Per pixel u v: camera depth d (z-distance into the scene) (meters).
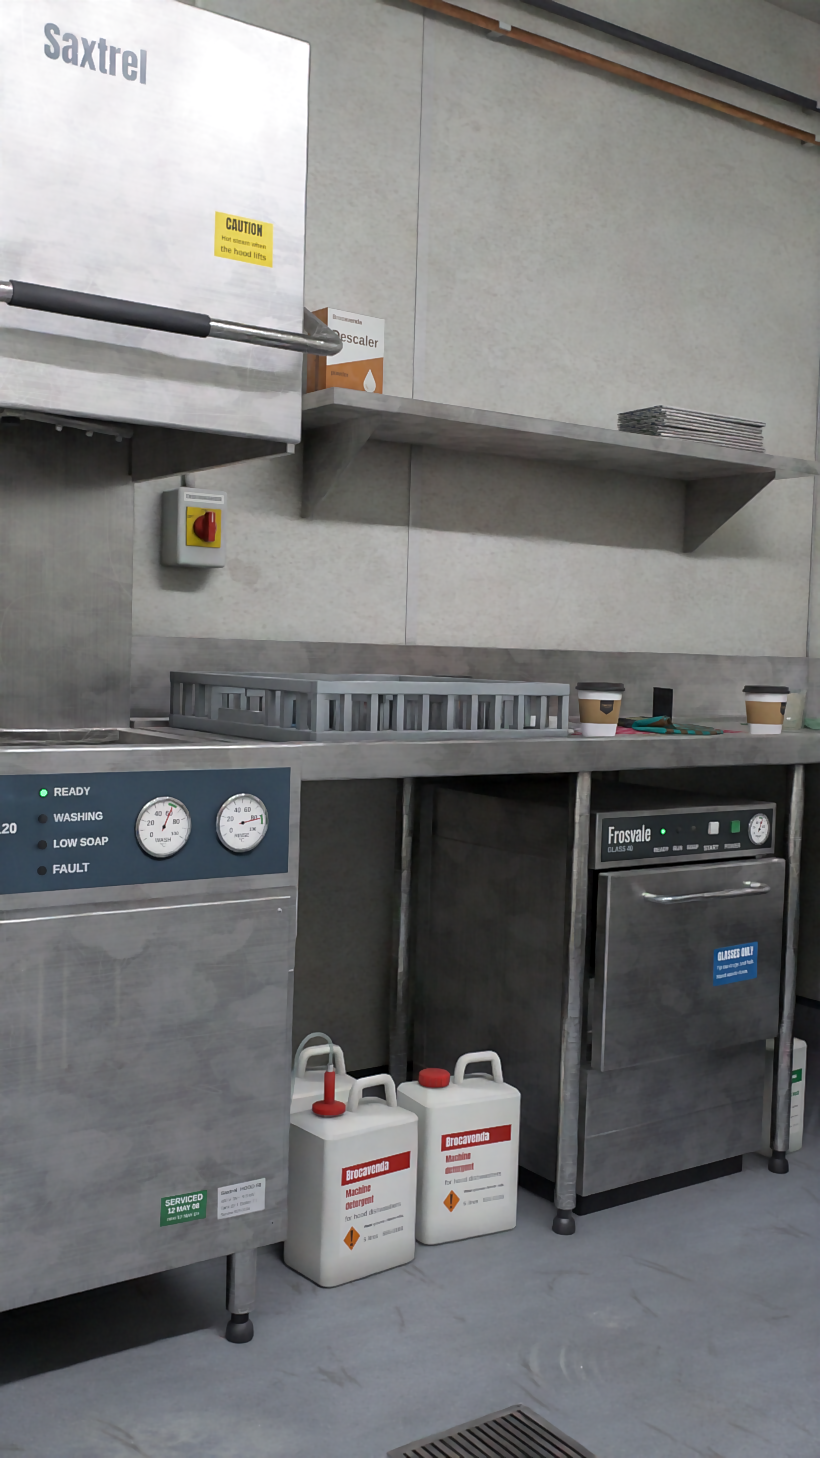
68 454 2.381
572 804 2.419
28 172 1.744
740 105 3.383
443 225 2.908
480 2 2.926
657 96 3.227
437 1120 2.380
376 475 2.853
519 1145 2.642
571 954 2.429
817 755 2.695
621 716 3.214
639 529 3.281
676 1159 2.631
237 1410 1.863
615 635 3.258
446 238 2.915
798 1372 2.006
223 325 1.828
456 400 2.956
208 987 1.937
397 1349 2.037
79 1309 2.130
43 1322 2.087
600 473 3.200
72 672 2.409
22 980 1.784
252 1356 2.005
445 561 2.966
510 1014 2.661
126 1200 1.887
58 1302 2.151
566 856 2.438
